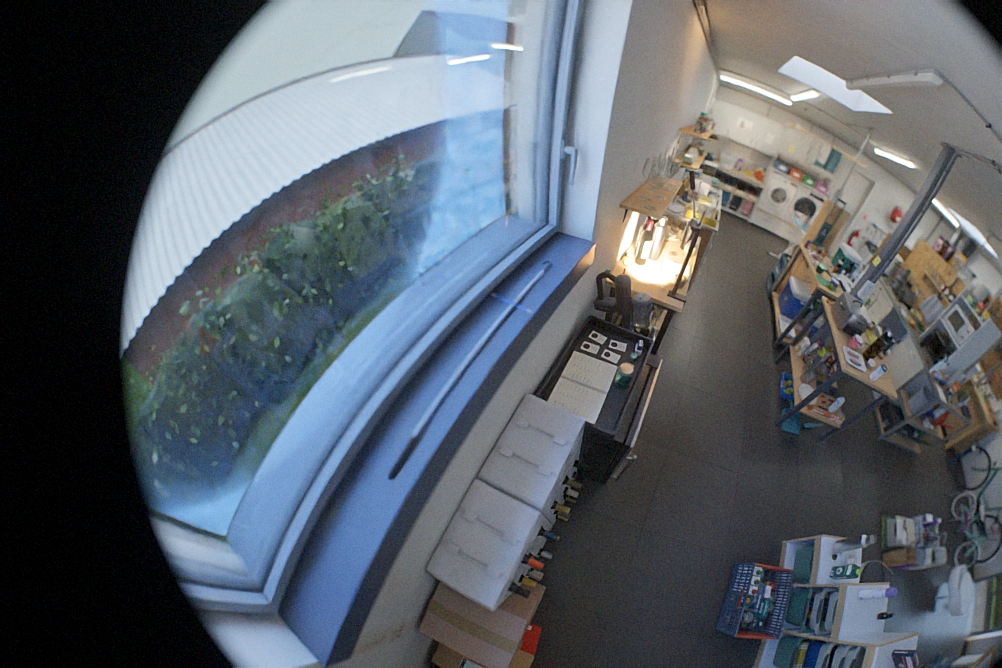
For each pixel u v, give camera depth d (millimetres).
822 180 4150
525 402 960
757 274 3719
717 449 1976
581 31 474
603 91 617
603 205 999
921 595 1038
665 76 921
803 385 2081
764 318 3081
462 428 584
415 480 443
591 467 1461
